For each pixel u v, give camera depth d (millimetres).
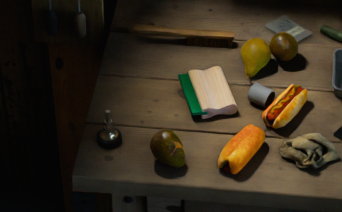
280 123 2369
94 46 2806
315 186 2258
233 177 2278
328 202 2243
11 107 3189
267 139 2375
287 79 2544
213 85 2478
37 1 2694
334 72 2511
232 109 2427
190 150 2345
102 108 2457
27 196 3413
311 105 2468
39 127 3233
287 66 2584
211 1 2803
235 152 2268
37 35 2772
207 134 2387
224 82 2479
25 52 3031
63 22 2732
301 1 2794
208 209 2352
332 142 2373
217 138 2377
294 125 2412
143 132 2392
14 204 3384
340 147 2355
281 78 2547
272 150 2346
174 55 2617
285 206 2267
